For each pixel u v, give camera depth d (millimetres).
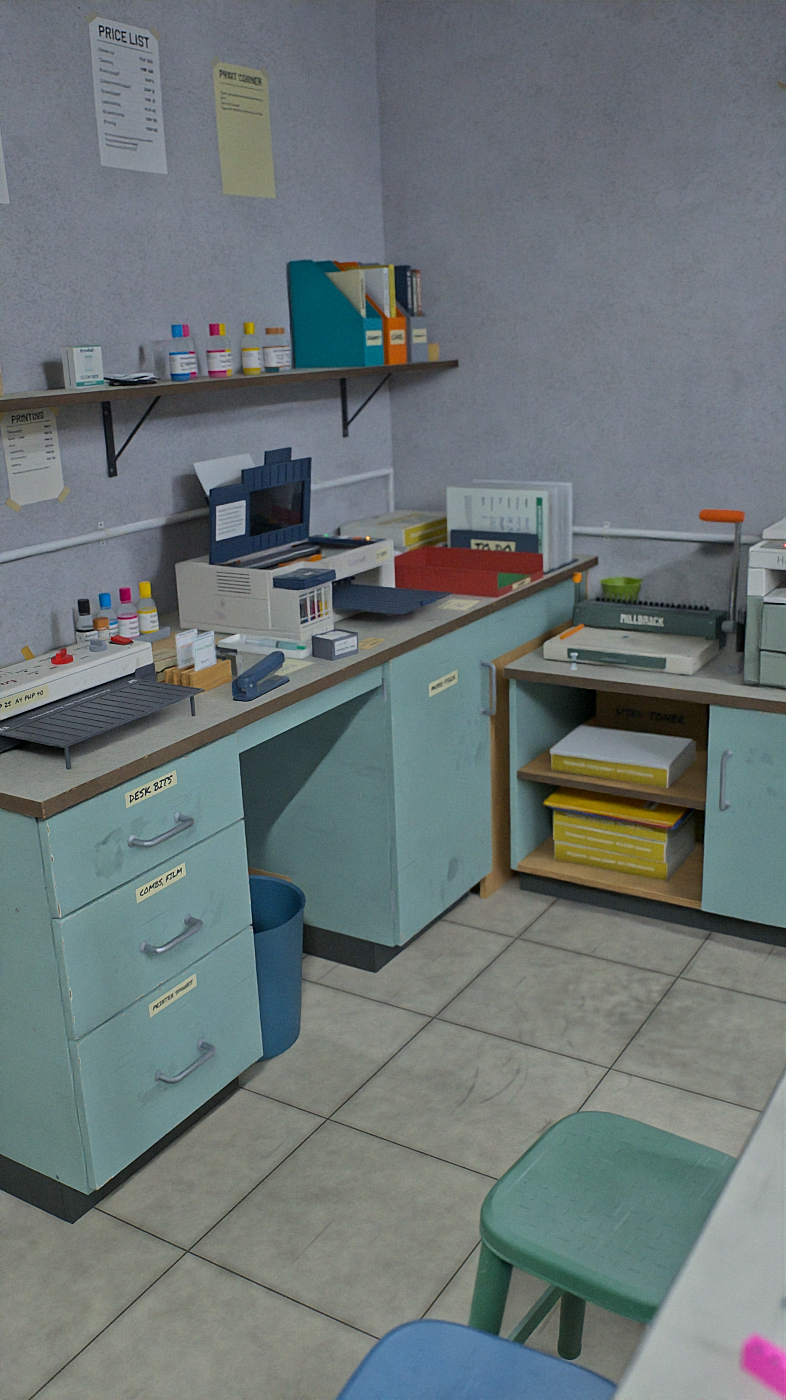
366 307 3133
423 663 2656
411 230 3442
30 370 2467
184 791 2024
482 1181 2084
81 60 2473
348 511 3513
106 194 2579
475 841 2981
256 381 2709
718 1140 2161
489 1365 1160
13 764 1900
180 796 2017
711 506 3200
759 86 2862
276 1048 2463
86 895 1856
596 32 3026
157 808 1972
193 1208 2044
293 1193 2073
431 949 2880
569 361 3300
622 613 3022
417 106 3332
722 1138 2166
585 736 3065
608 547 3384
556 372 3328
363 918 2757
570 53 3075
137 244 2676
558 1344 1715
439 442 3576
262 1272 1896
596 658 2895
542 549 3172
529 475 3453
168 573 2896
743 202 2954
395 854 2661
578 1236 1325
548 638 3255
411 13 3268
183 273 2812
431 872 2805
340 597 2791
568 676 2838
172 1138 2216
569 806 2992
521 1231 1335
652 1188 1397
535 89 3147
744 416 3092
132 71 2594
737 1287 852
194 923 2059
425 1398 1127
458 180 3327
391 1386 1141
